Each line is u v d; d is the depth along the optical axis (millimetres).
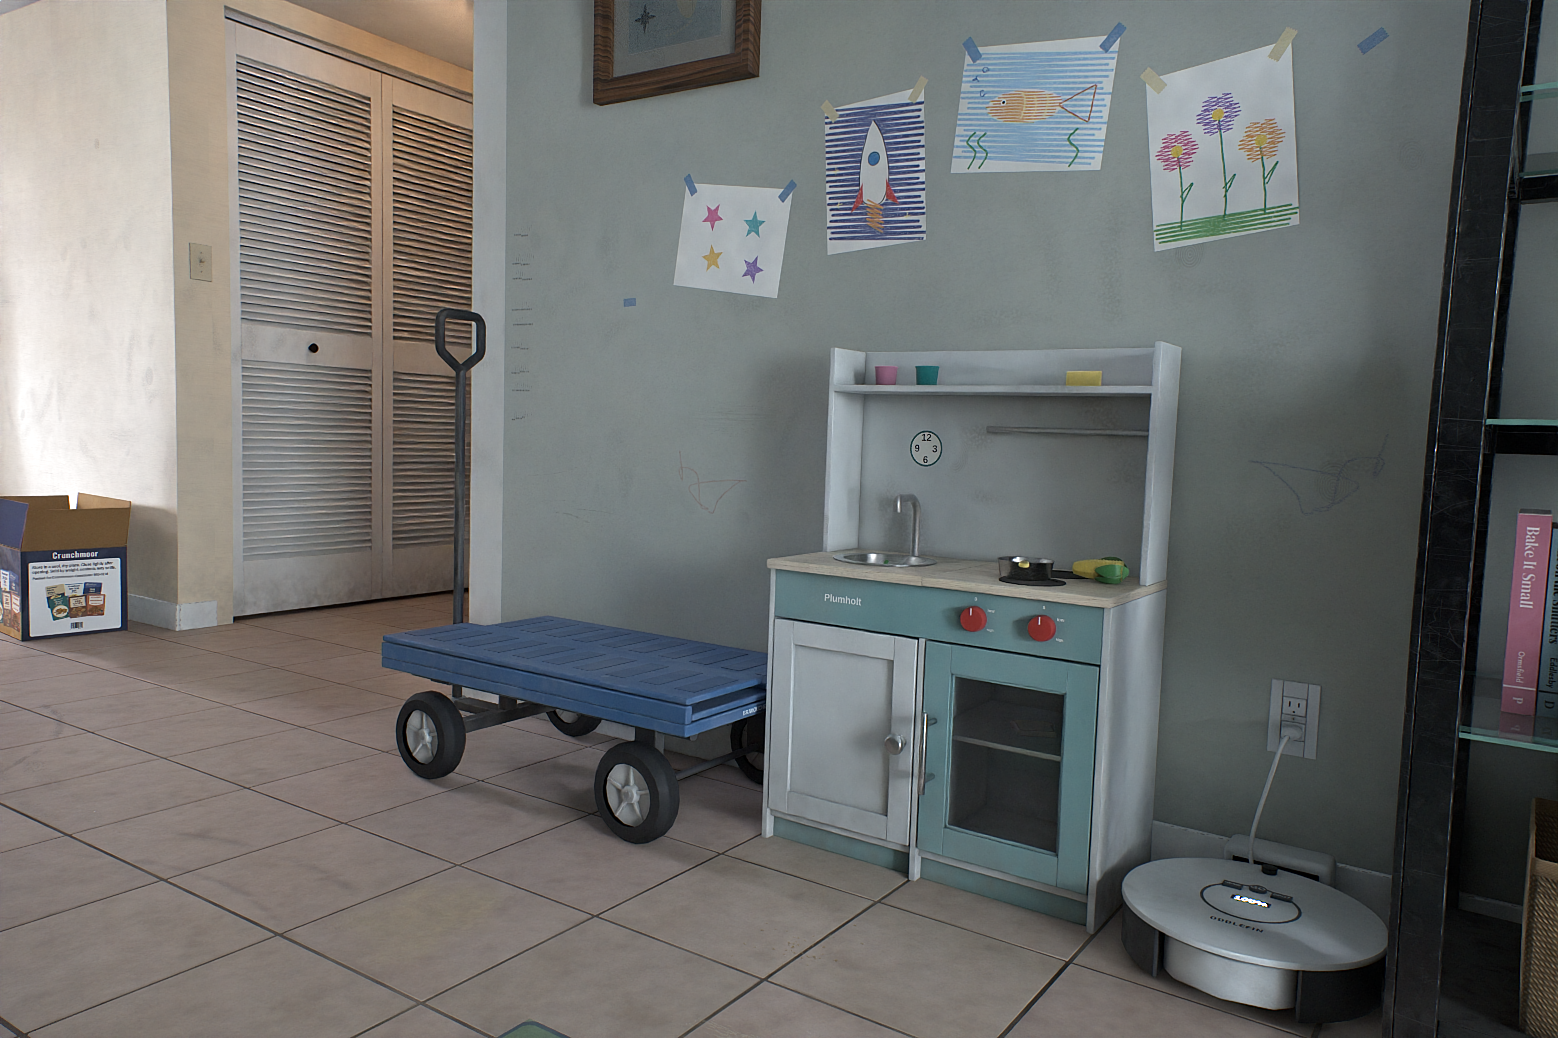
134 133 3618
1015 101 1940
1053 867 1647
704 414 2365
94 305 3828
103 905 1618
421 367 4360
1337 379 1678
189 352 3593
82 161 3816
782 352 2243
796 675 1901
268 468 3871
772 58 2222
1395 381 1636
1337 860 1713
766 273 2255
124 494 3783
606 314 2510
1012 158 1948
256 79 3757
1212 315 1774
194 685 2912
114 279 3743
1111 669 1600
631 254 2459
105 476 3849
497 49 2663
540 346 2634
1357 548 1675
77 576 3484
